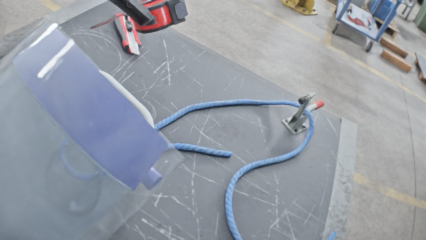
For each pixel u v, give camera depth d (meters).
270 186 0.607
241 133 0.706
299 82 2.827
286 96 0.878
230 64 0.911
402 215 1.813
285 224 0.538
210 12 3.312
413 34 5.601
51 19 0.787
